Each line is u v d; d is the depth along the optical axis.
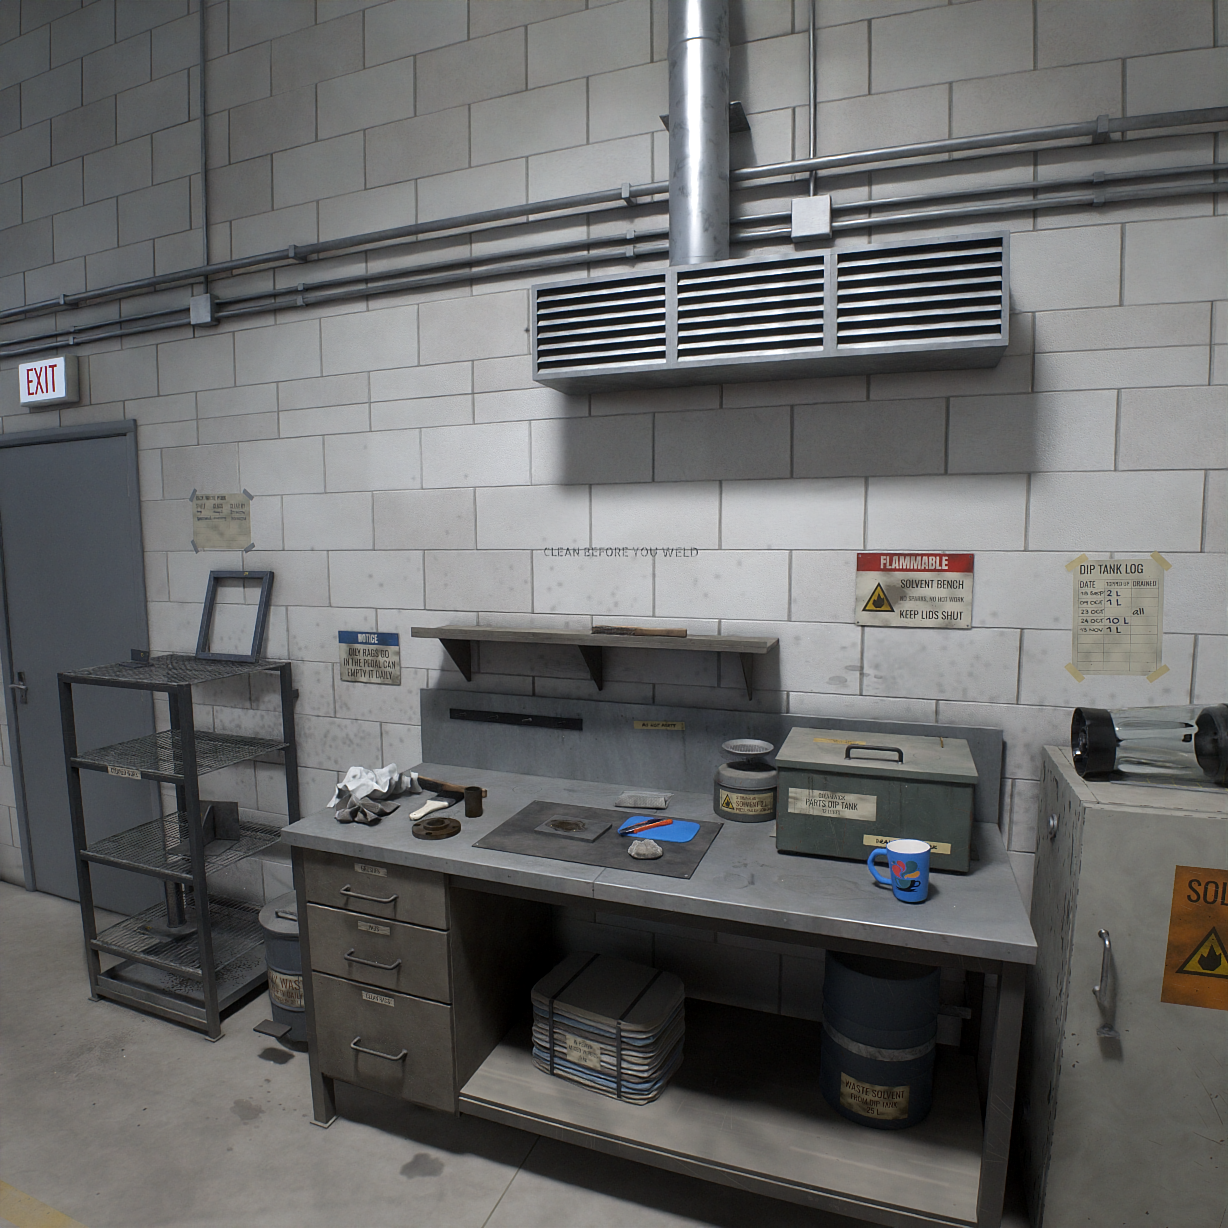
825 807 1.801
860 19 1.973
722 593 2.264
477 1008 2.043
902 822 1.744
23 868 3.551
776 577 2.205
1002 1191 1.502
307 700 2.841
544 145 2.311
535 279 2.365
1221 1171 1.504
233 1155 2.010
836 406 2.101
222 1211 1.827
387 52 2.464
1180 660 1.875
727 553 2.247
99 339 3.042
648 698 2.375
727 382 2.172
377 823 2.072
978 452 1.990
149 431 2.989
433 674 2.636
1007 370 1.946
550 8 2.259
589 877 1.740
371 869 1.953
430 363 2.521
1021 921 1.504
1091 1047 1.574
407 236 2.458
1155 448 1.848
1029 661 1.998
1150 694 1.905
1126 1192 1.574
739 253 2.148
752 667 2.249
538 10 2.273
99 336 3.004
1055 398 1.914
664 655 2.344
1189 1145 1.522
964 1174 1.664
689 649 2.091
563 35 2.255
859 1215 1.617
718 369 2.002
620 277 2.015
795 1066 2.051
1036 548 1.965
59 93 3.006
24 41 3.057
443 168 2.435
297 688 2.852
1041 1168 1.678
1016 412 1.949
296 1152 2.030
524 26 2.294
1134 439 1.862
